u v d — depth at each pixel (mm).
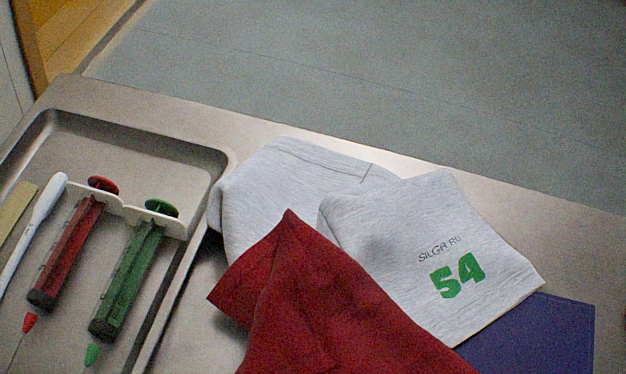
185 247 373
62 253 337
